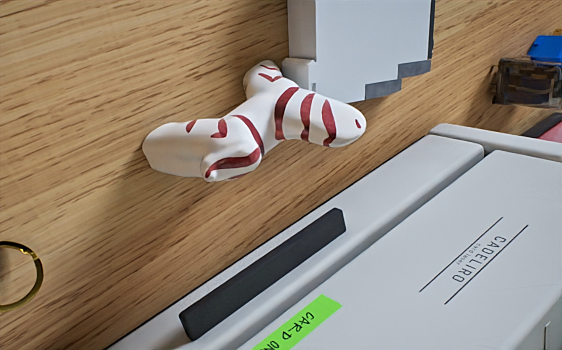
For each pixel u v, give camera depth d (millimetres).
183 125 222
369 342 204
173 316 241
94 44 211
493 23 390
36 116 204
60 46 203
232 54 253
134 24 219
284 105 217
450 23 357
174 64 235
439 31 351
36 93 202
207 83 248
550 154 292
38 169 209
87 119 217
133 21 219
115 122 225
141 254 249
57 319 230
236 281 231
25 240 213
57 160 213
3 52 191
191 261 268
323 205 297
